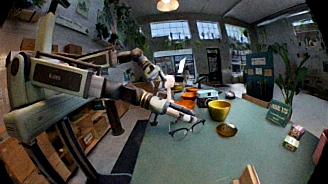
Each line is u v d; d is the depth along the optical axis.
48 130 0.736
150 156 0.241
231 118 0.360
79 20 1.472
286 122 0.166
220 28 5.344
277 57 3.595
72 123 1.026
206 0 3.622
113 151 1.358
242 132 0.252
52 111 0.198
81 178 0.701
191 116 0.285
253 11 3.112
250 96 1.883
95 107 2.024
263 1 1.677
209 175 0.150
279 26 2.262
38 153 0.156
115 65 0.512
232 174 0.129
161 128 0.389
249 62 1.911
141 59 0.476
